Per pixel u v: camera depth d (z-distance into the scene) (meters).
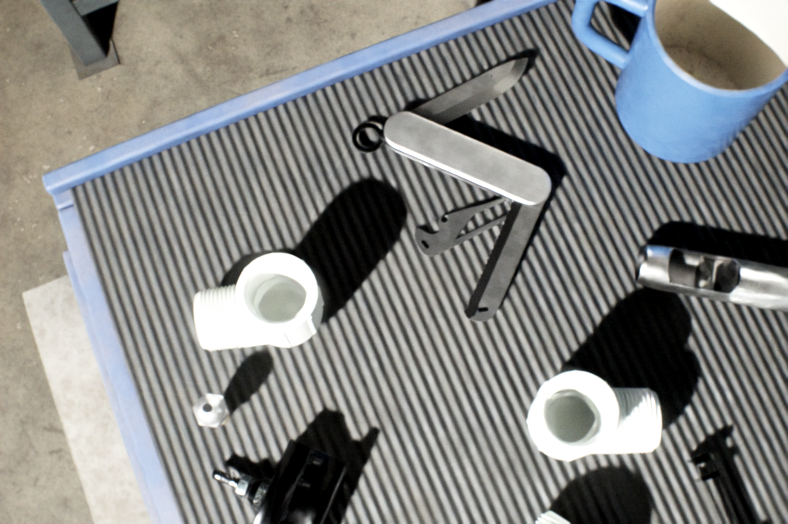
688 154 0.522
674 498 0.484
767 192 0.532
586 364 0.506
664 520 0.481
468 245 0.527
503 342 0.511
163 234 0.533
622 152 0.541
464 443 0.496
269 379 0.508
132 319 0.519
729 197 0.532
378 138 0.540
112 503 0.548
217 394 0.506
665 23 0.523
